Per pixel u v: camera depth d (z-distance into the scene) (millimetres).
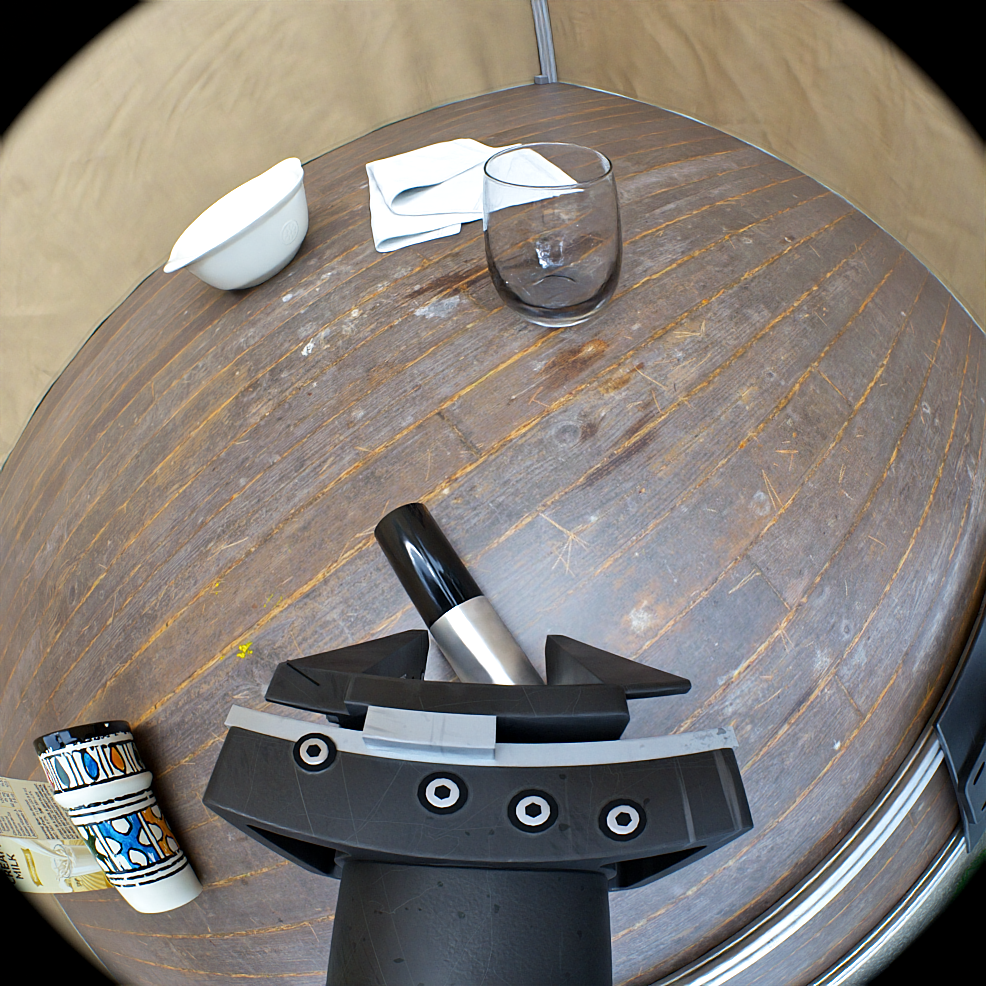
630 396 222
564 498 206
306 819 52
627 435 213
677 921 116
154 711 191
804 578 172
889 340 213
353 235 327
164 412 283
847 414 198
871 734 132
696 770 61
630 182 310
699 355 226
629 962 108
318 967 117
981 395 179
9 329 266
